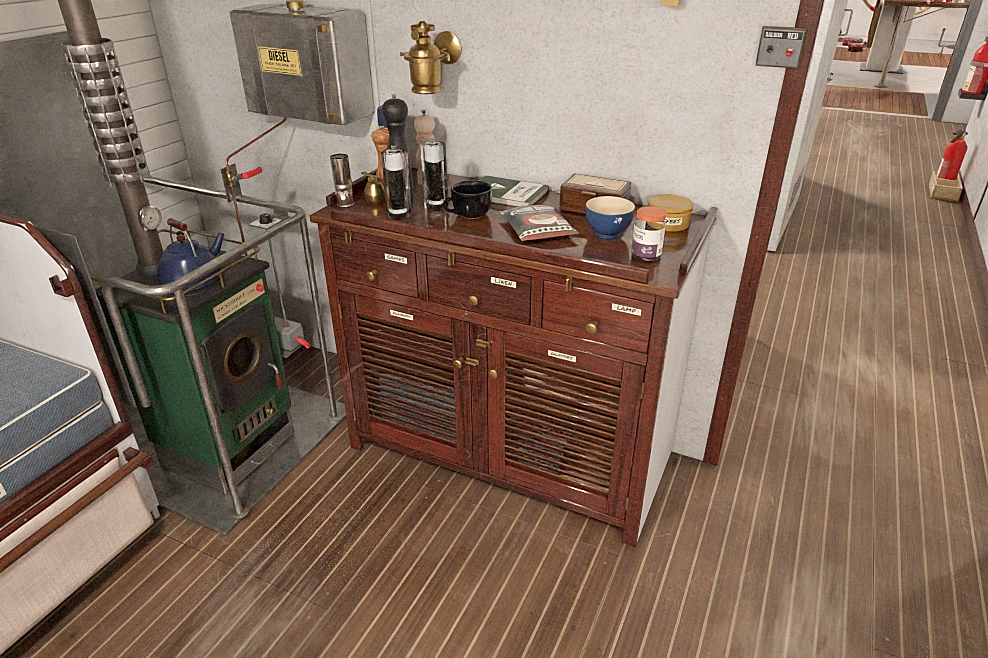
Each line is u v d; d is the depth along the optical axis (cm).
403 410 229.1
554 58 187.6
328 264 199.3
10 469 166.5
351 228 186.8
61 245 169.7
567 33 182.9
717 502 215.5
